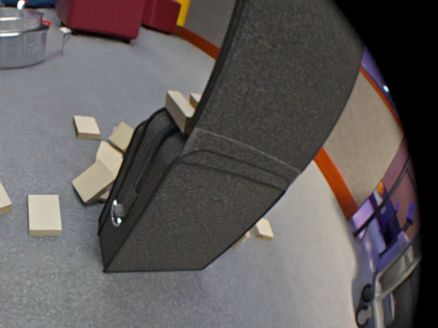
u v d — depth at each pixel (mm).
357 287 335
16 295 348
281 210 467
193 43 1474
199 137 147
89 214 416
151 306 343
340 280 357
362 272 372
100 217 396
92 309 341
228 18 899
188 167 178
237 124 127
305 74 58
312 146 111
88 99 603
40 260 374
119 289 356
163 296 351
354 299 311
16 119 539
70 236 395
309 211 491
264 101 100
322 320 303
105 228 360
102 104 595
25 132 515
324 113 73
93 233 399
